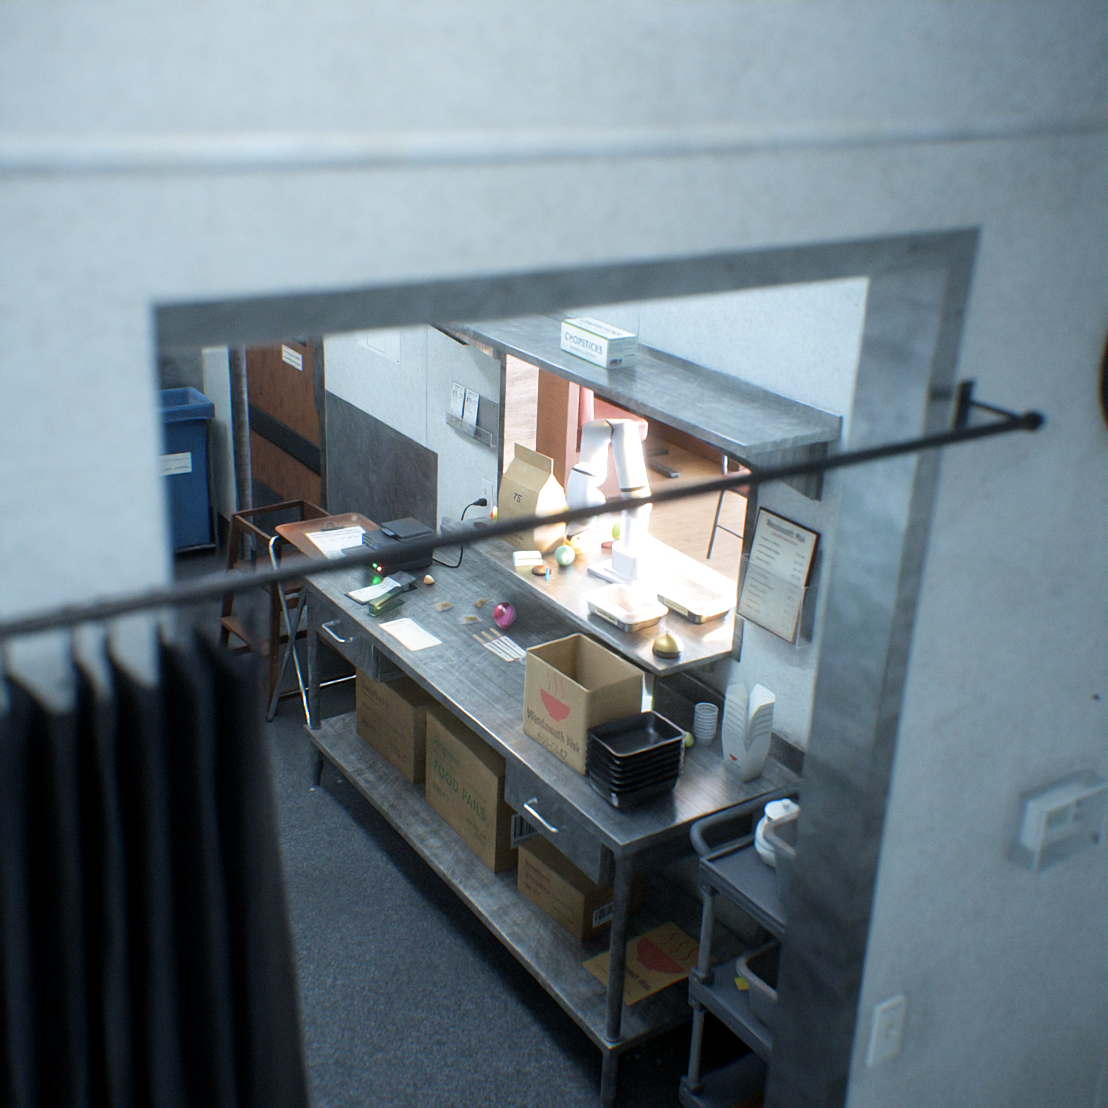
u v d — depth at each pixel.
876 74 1.537
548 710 3.634
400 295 1.294
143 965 1.288
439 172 1.278
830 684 2.017
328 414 5.758
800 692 3.592
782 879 3.112
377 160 1.237
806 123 1.504
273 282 1.224
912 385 1.787
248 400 6.606
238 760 1.237
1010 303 1.800
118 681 1.163
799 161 1.518
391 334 5.152
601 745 3.403
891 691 1.943
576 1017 3.664
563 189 1.360
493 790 4.101
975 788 2.153
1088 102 1.747
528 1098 3.706
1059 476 1.993
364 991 4.056
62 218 1.109
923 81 1.580
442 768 4.390
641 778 3.421
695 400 3.464
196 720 1.185
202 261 1.182
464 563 4.824
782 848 3.043
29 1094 1.231
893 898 2.130
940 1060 2.373
